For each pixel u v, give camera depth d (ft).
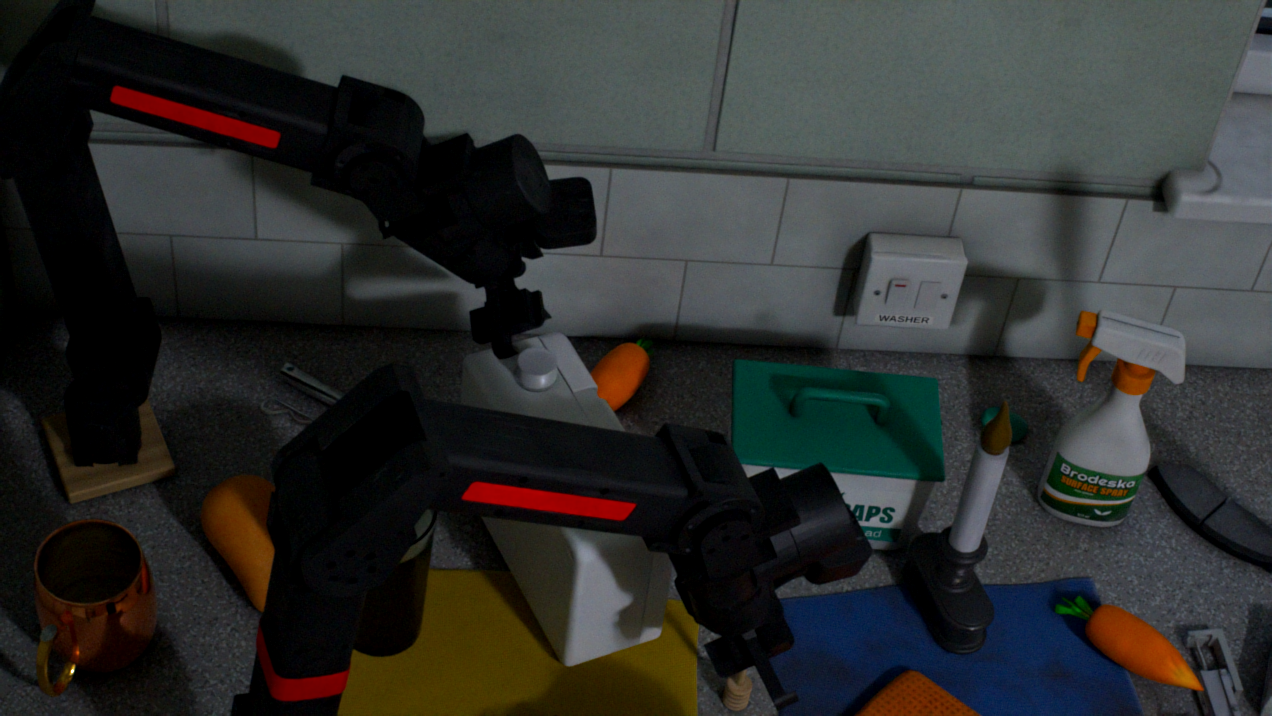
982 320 6.010
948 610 5.260
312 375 5.793
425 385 5.811
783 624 4.729
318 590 3.809
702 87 5.360
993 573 5.529
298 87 4.608
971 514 5.099
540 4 5.144
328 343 5.888
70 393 5.332
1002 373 6.081
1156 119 5.482
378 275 5.796
